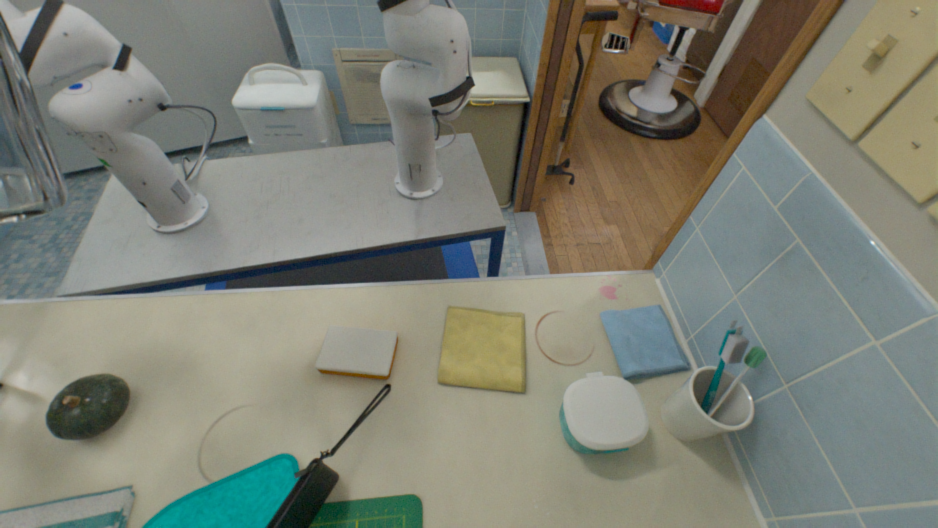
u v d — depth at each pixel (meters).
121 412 0.457
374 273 1.261
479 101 1.420
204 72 1.808
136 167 0.756
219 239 0.874
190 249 0.853
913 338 0.294
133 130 1.827
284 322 0.559
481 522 0.429
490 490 0.448
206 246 0.860
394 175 1.034
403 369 0.528
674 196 2.042
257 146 1.504
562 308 0.600
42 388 0.487
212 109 1.912
